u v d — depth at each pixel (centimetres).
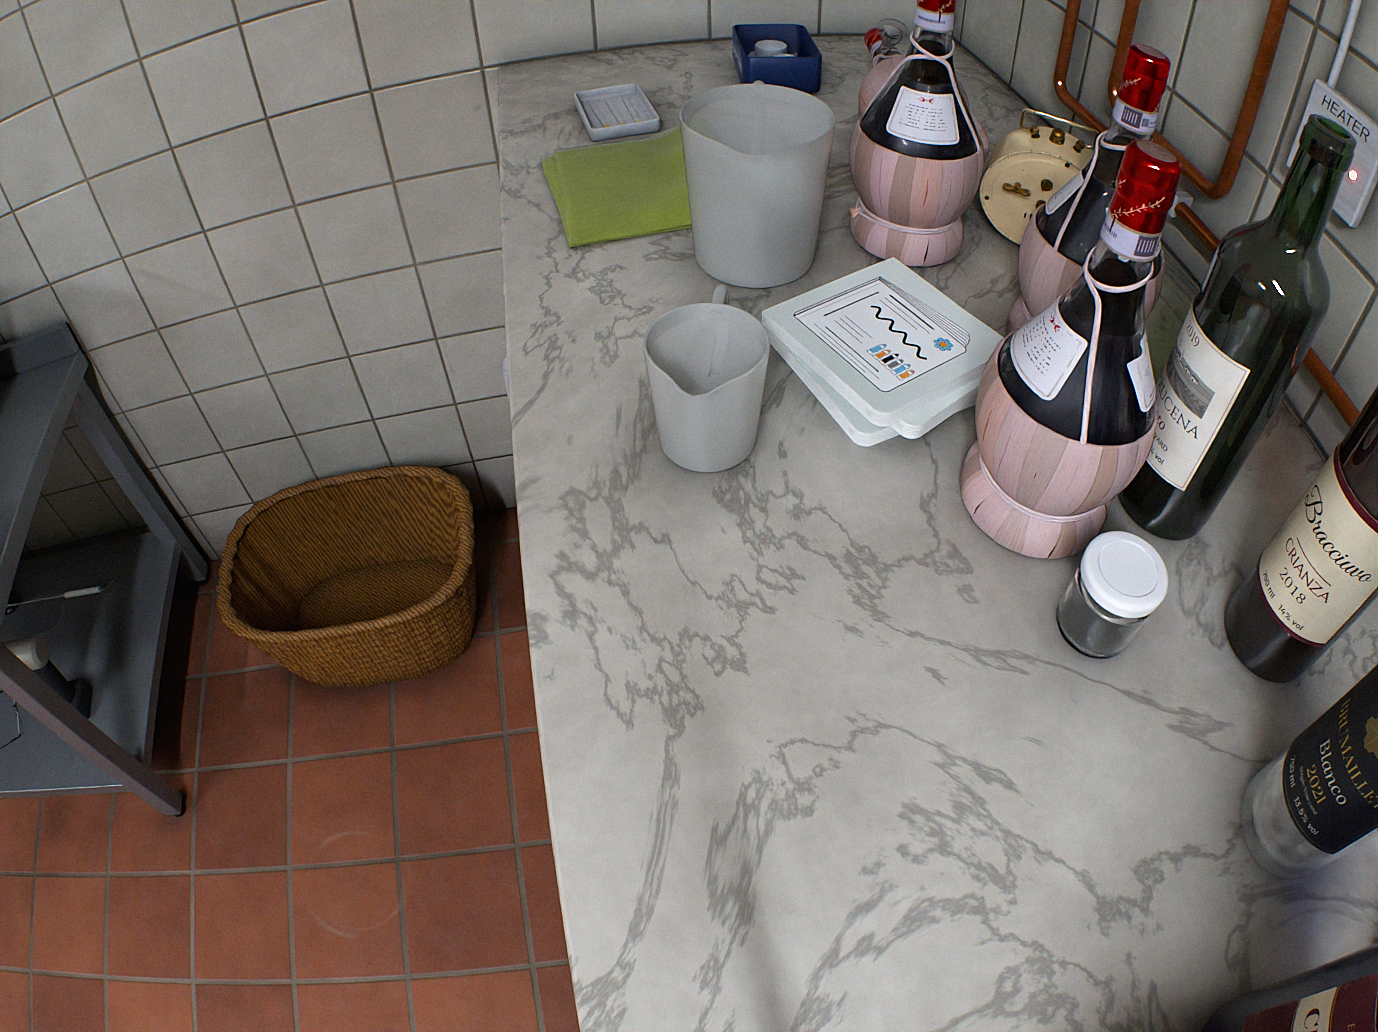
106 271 107.0
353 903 124.7
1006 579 50.7
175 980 114.4
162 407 131.0
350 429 145.6
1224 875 38.6
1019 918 38.7
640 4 95.3
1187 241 68.8
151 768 137.7
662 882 41.0
